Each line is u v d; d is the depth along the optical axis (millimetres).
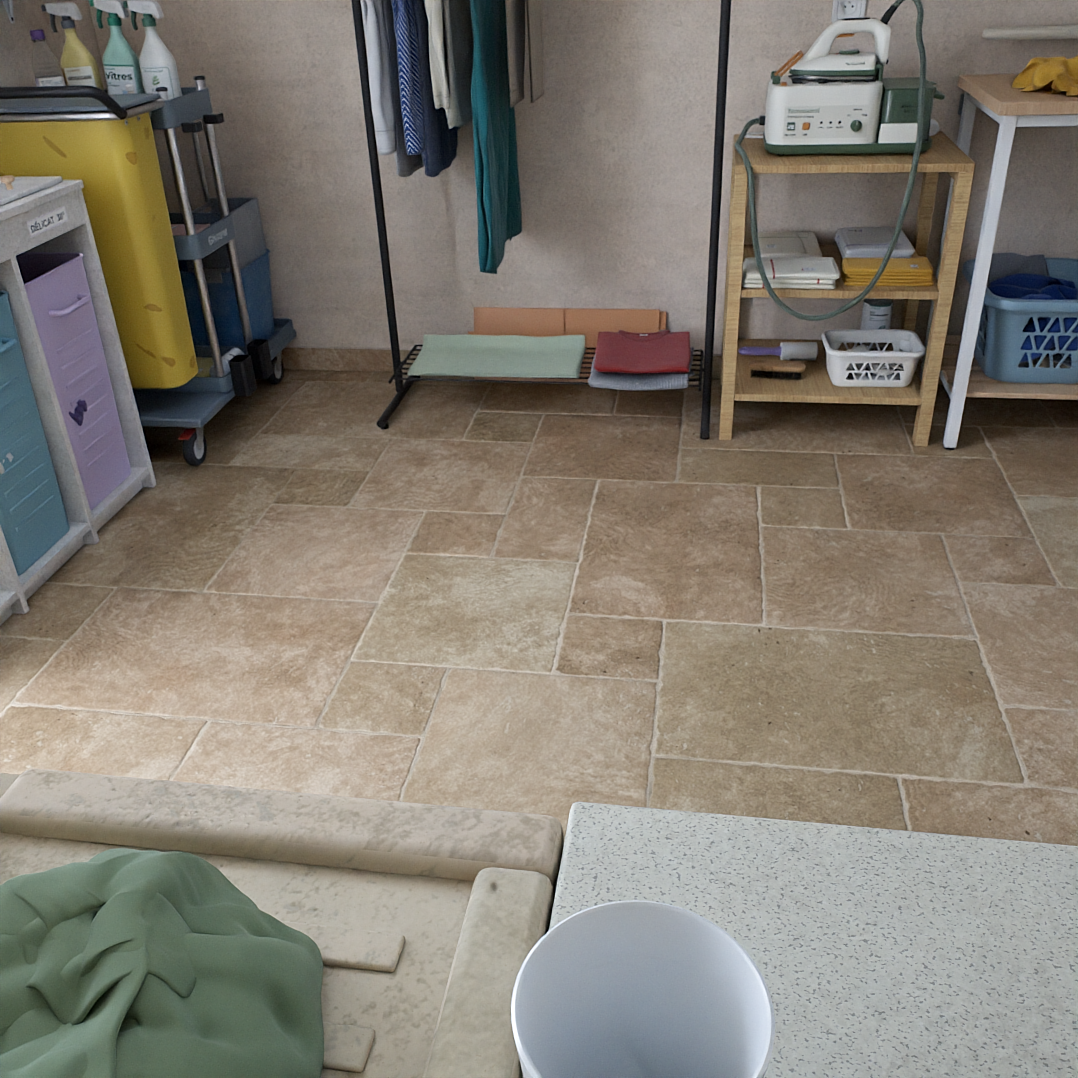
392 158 3102
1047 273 2894
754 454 2811
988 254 2514
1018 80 2478
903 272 2634
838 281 2703
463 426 3048
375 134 2590
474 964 414
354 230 3234
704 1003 317
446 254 3226
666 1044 334
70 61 2706
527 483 2718
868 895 435
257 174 3194
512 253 3190
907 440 2850
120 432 2648
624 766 1788
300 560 2426
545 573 2334
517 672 2029
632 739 1847
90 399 2507
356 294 3341
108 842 495
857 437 2876
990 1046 375
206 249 2772
